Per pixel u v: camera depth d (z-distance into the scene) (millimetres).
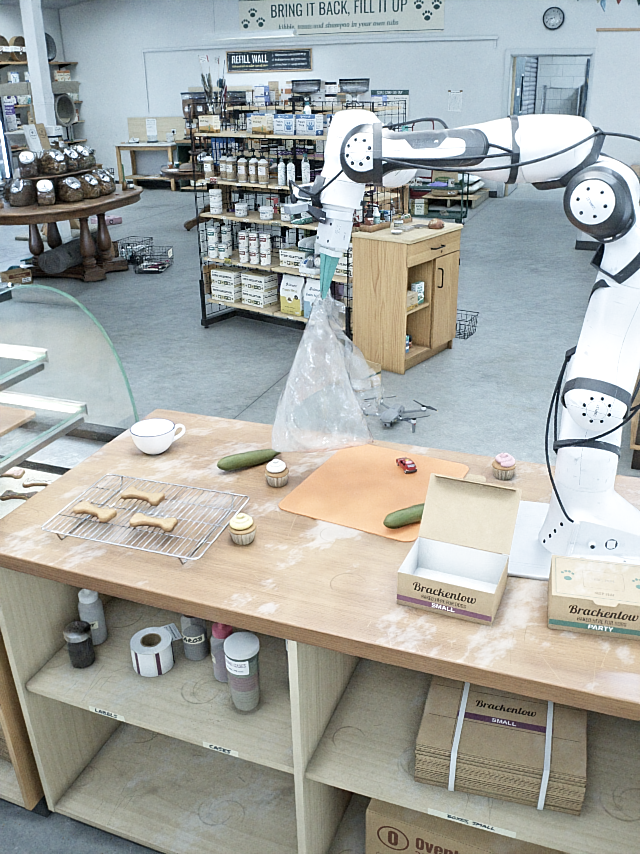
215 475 1805
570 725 1454
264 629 1336
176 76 13076
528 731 1444
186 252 8542
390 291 4759
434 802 1424
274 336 5692
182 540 1552
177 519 1573
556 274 7316
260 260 5548
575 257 7993
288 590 1395
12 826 1949
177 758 2024
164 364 5181
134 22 12952
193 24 12606
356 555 1493
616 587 1266
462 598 1292
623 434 4052
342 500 1683
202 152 9122
